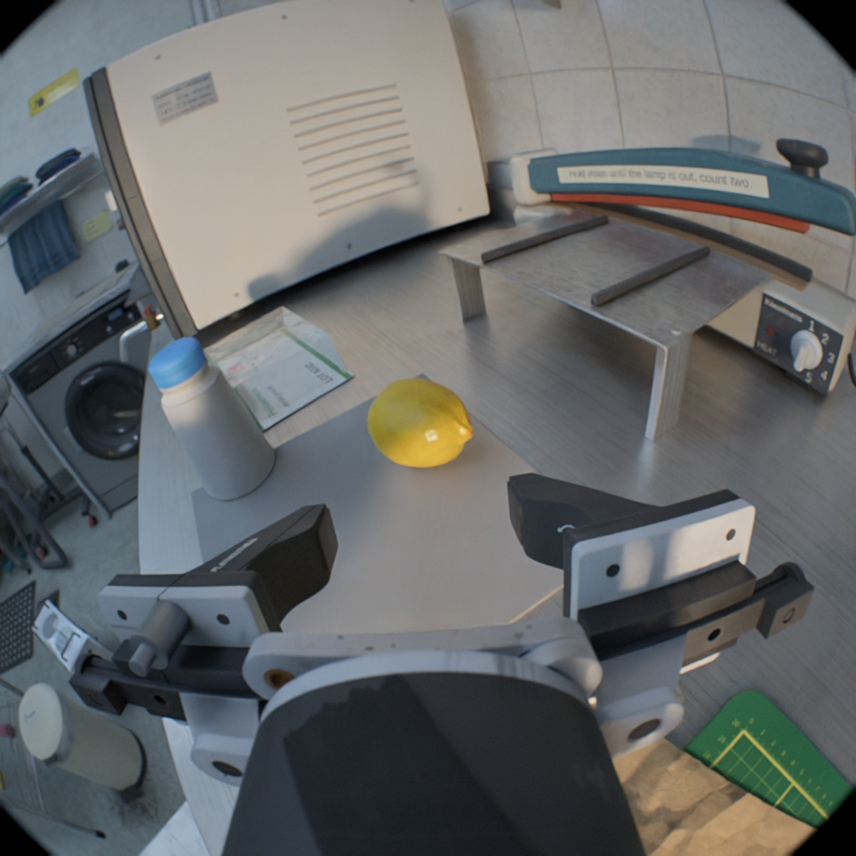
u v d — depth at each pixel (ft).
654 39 0.878
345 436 1.058
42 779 2.175
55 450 4.636
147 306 1.855
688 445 0.825
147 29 3.419
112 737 2.508
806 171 0.572
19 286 4.582
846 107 0.417
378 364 1.305
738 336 0.972
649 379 1.008
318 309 1.742
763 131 0.788
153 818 2.206
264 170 1.549
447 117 1.771
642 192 1.068
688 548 0.243
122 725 3.032
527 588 0.671
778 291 0.801
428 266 1.856
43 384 4.243
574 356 1.141
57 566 4.843
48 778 2.224
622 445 0.871
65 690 3.309
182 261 1.579
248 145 1.453
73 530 5.552
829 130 0.546
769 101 0.685
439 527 0.803
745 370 0.952
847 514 0.561
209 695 0.232
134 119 1.128
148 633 0.213
